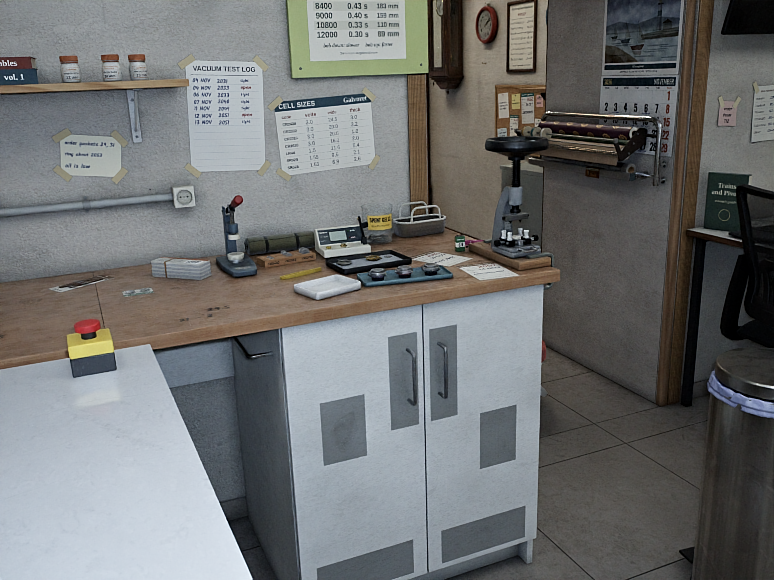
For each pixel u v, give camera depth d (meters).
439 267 1.804
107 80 1.755
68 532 0.778
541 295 1.843
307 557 1.756
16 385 1.166
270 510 1.992
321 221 2.223
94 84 1.702
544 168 3.511
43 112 1.851
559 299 3.553
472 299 1.762
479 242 2.051
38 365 1.246
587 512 2.317
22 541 0.765
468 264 1.909
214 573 0.705
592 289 3.311
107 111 1.910
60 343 1.435
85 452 0.946
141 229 2.018
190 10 1.929
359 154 2.217
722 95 2.736
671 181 2.784
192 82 1.974
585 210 3.276
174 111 1.976
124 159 1.955
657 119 2.752
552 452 2.686
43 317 1.600
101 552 0.743
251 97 2.047
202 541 0.754
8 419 1.048
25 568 0.722
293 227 2.192
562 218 3.438
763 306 2.497
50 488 0.864
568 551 2.134
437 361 1.766
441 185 6.217
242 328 1.531
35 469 0.908
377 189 2.270
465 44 5.531
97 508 0.820
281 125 2.100
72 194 1.925
